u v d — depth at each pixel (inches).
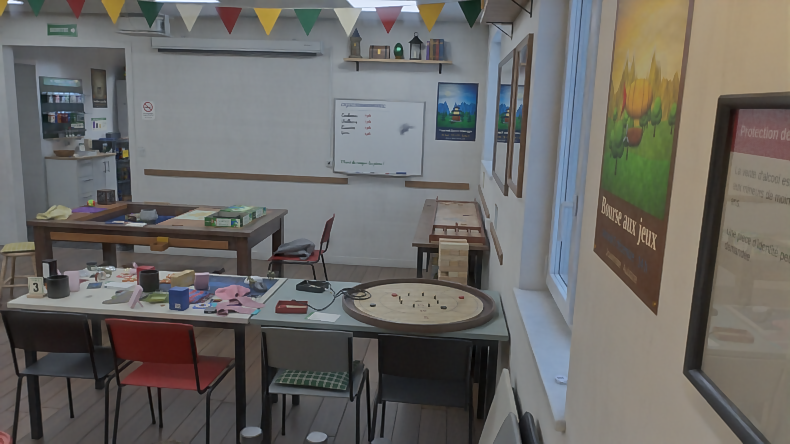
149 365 119.94
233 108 263.04
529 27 106.64
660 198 35.87
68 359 121.96
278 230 225.08
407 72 253.56
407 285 136.14
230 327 117.43
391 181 262.41
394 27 250.79
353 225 267.47
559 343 79.16
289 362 106.11
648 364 36.62
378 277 252.40
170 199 273.09
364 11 229.76
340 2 211.29
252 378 156.47
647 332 37.10
